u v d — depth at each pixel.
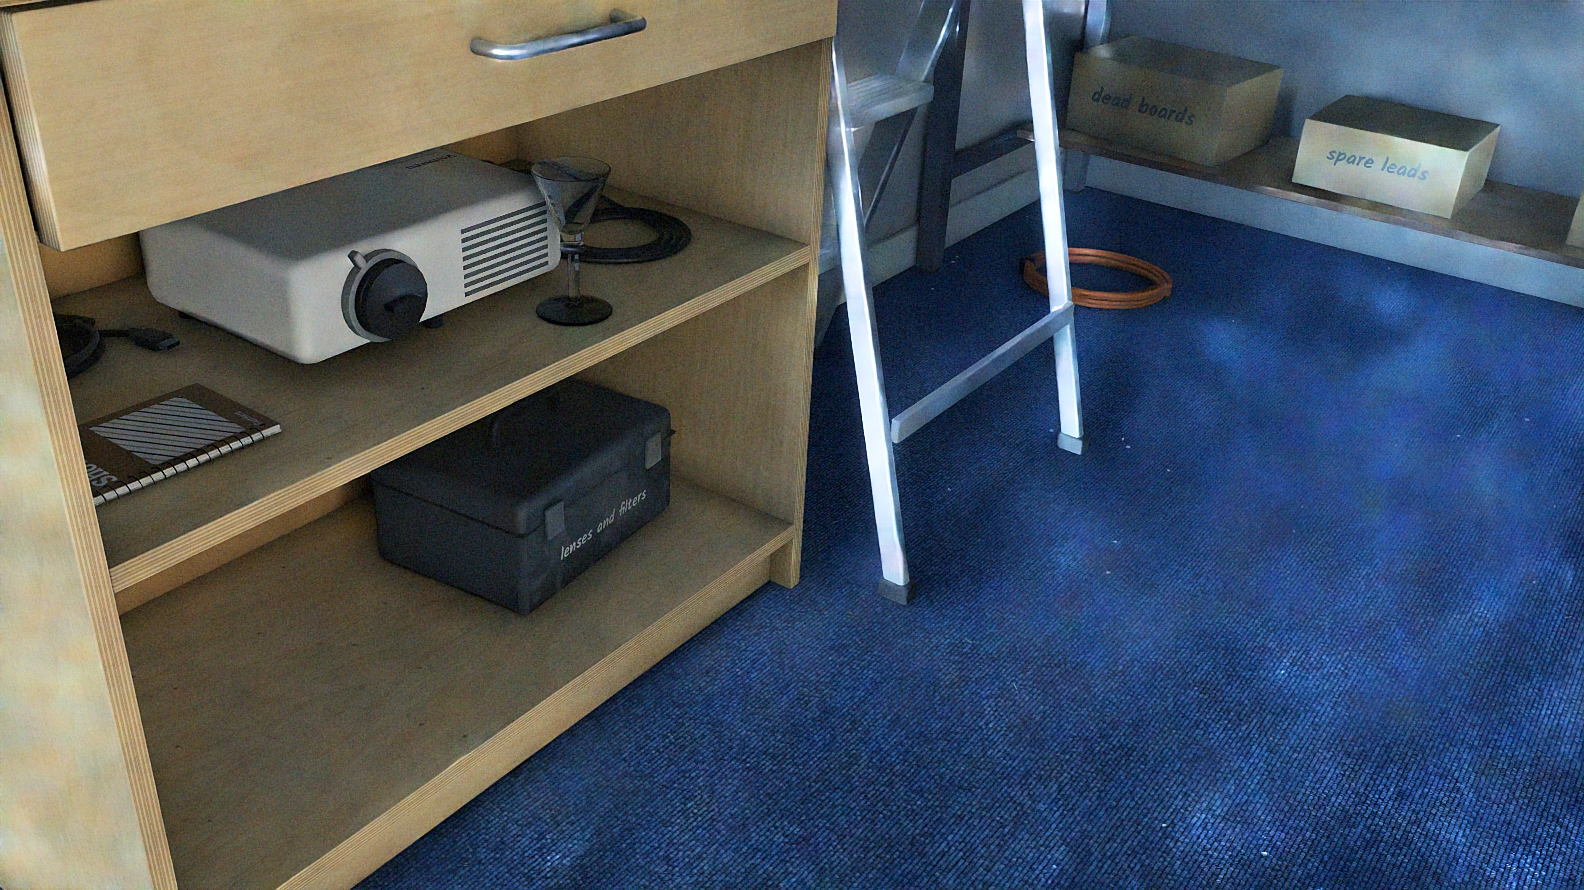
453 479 1.385
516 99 1.010
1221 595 1.667
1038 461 1.929
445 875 1.226
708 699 1.452
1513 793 1.389
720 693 1.461
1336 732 1.457
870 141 1.944
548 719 1.368
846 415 2.019
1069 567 1.703
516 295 1.281
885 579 1.618
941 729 1.430
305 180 0.884
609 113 1.522
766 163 1.425
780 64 1.371
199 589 1.424
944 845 1.288
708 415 1.604
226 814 1.155
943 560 1.702
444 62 0.946
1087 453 1.957
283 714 1.266
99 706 0.920
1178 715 1.468
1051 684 1.503
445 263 1.179
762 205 1.448
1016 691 1.489
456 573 1.428
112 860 1.011
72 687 0.934
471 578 1.420
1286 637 1.599
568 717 1.395
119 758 0.933
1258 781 1.386
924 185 2.449
